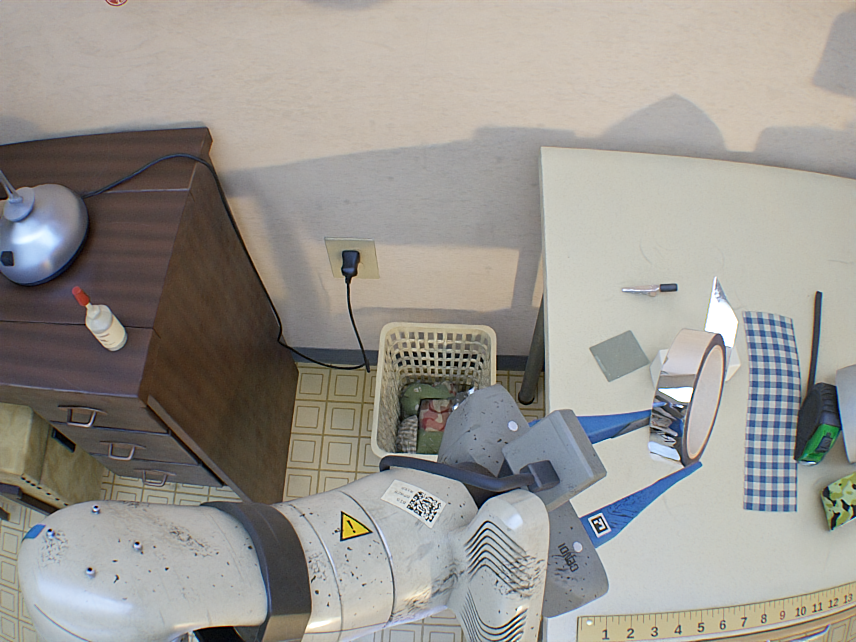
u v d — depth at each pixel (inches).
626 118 35.22
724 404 29.53
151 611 8.60
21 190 31.01
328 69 33.62
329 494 12.43
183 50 32.43
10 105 35.12
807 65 29.78
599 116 35.31
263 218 44.98
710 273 32.61
